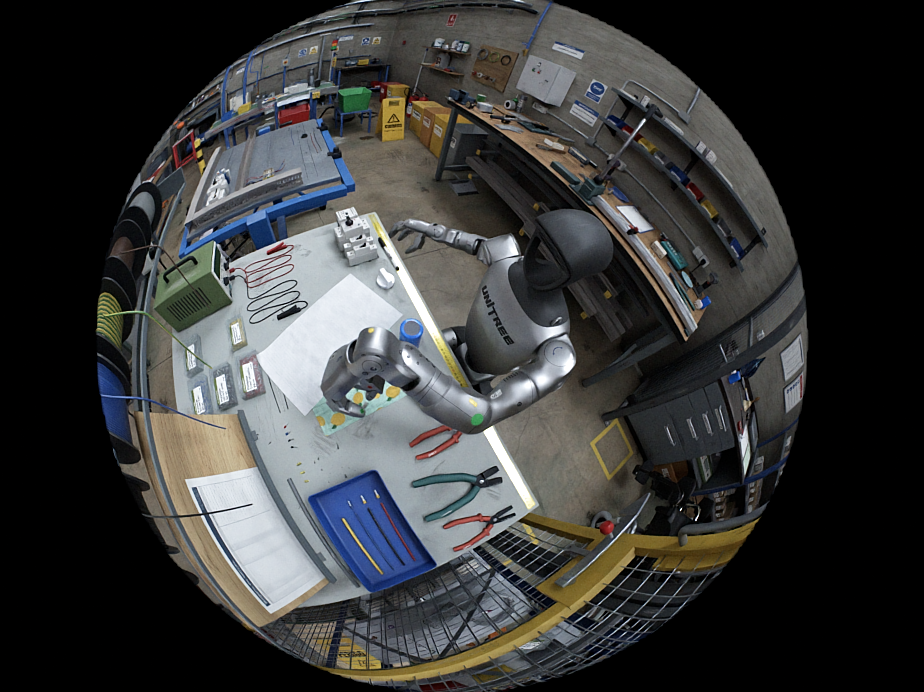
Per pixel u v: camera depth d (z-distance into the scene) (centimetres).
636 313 185.2
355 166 229.3
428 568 42.7
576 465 151.3
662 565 22.1
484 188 250.1
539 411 162.1
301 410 54.4
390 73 320.6
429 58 226.5
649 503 146.8
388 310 69.8
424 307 72.6
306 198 81.9
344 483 47.7
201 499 26.1
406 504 51.4
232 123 139.9
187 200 171.8
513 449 148.7
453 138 221.6
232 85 149.1
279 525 39.5
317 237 75.3
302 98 165.9
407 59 260.9
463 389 45.0
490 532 51.8
